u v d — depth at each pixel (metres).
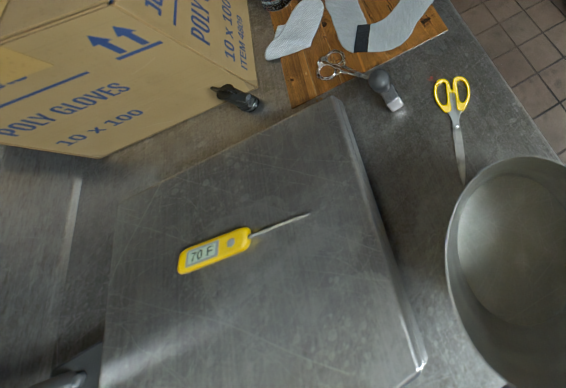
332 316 0.325
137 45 0.384
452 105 0.504
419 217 0.424
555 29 1.544
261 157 0.423
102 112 0.436
